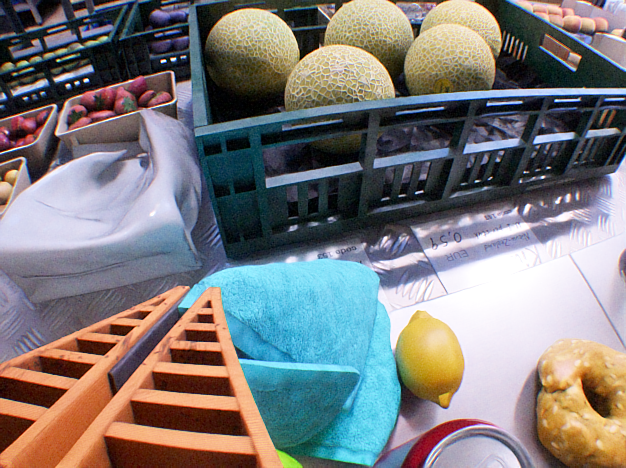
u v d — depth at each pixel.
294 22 0.712
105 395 0.066
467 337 0.297
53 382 0.060
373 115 0.312
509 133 0.538
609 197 0.476
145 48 0.657
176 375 0.069
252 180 0.339
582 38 0.793
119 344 0.078
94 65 0.646
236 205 0.344
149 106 0.508
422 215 0.445
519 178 0.451
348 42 0.527
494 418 0.256
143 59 0.680
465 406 0.262
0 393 0.060
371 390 0.249
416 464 0.142
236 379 0.068
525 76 0.632
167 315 0.100
